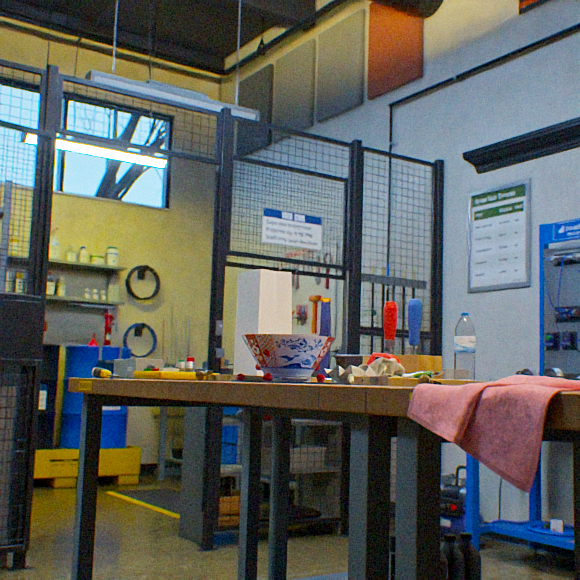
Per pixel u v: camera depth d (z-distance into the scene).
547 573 4.069
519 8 5.087
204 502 4.407
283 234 4.797
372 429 1.331
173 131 8.272
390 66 6.089
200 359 8.210
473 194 5.292
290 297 2.036
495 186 5.136
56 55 7.626
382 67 6.171
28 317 3.880
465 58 5.490
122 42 7.444
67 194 7.554
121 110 8.030
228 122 4.637
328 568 4.014
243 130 7.959
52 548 4.297
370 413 1.272
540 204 4.839
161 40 8.135
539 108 4.912
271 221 4.757
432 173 5.539
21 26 7.465
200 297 8.265
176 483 7.163
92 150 6.746
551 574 4.050
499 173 5.136
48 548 4.294
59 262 7.245
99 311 7.661
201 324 8.247
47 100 4.062
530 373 4.431
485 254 5.166
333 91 6.699
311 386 1.413
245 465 2.783
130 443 7.730
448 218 5.489
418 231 5.418
